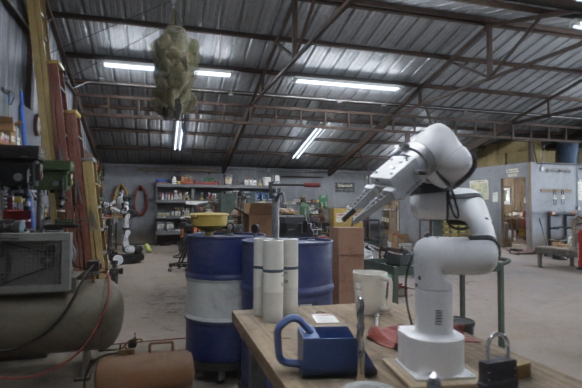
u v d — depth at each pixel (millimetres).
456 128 12315
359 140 13801
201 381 3278
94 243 6509
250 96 10726
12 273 3237
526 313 5411
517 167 13525
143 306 5676
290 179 15774
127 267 9175
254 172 15431
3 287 3129
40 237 3203
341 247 5608
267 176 15551
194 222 3476
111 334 3392
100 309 3334
